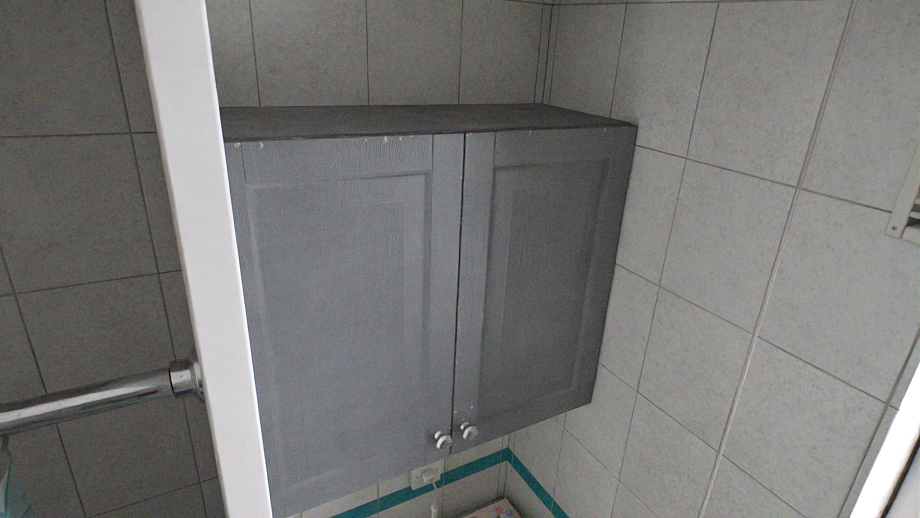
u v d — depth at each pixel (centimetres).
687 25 90.3
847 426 77.9
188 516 118.1
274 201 72.6
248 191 70.1
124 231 91.6
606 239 109.3
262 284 76.0
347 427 92.7
